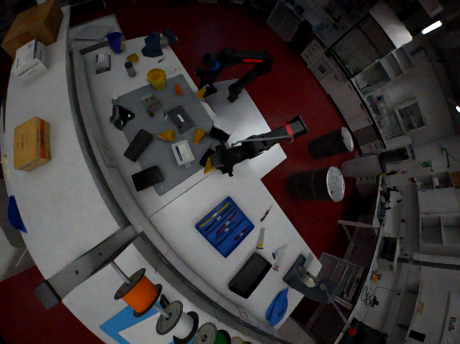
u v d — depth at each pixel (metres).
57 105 0.160
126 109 0.497
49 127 0.144
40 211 0.099
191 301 0.339
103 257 0.164
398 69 2.221
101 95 0.464
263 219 0.675
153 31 0.555
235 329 0.346
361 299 0.870
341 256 2.014
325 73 3.345
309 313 1.347
